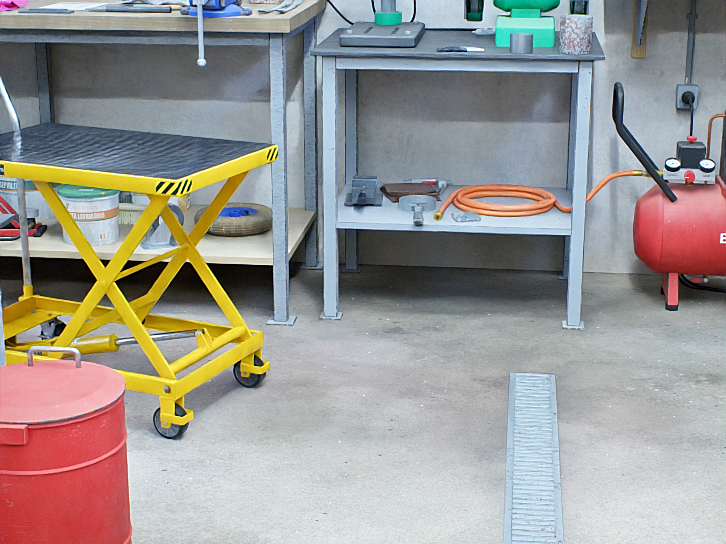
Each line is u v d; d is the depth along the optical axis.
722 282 4.421
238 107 4.518
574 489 2.932
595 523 2.779
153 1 4.025
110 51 4.515
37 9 3.868
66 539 2.325
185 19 3.729
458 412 3.350
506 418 3.314
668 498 2.891
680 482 2.967
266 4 4.080
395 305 4.179
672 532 2.741
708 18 4.261
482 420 3.301
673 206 4.035
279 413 3.342
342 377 3.581
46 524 2.305
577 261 3.914
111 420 2.345
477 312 4.114
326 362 3.691
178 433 3.171
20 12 3.810
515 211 4.026
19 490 2.284
